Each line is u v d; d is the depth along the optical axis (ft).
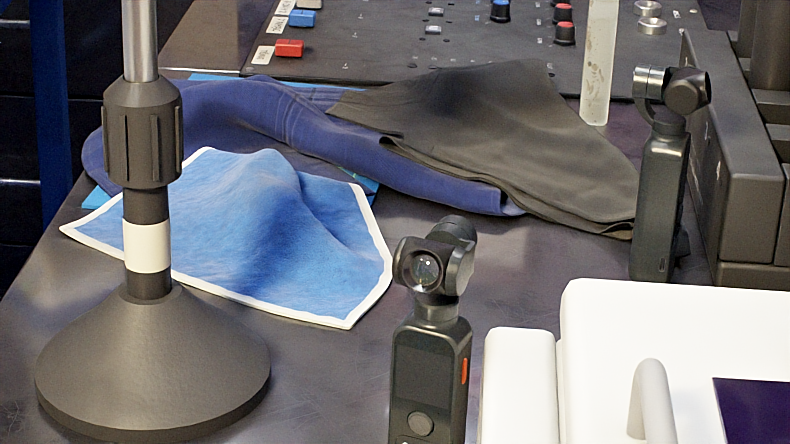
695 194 3.091
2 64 6.184
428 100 3.524
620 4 4.352
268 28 4.010
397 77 3.710
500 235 2.970
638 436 1.681
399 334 2.031
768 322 1.941
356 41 3.943
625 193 3.106
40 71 5.410
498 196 3.036
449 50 3.910
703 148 3.018
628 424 1.687
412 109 3.492
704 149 3.004
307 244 2.751
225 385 2.330
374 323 2.634
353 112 3.454
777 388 1.789
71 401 2.291
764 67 3.086
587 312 1.945
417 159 3.128
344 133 3.193
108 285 2.715
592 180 3.165
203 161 3.123
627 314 1.945
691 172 3.166
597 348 1.863
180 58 3.813
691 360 1.846
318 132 3.186
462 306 2.704
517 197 3.061
